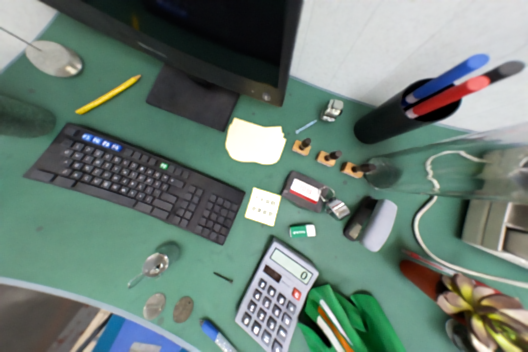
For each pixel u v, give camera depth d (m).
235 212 0.276
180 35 0.173
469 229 0.275
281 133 0.314
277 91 0.193
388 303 0.268
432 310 0.268
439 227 0.287
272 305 0.253
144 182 0.289
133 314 0.270
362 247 0.281
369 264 0.276
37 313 0.943
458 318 0.228
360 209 0.285
